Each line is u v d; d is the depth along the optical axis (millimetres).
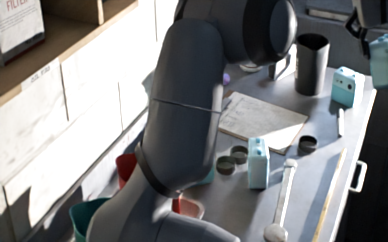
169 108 698
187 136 696
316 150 1547
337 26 2051
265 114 1700
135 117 1543
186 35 703
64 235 1272
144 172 708
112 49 1357
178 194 739
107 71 1354
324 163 1496
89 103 1309
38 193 1177
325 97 1795
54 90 1165
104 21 962
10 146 1064
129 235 712
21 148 1096
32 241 1159
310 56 1712
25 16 836
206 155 715
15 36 825
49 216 1205
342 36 2058
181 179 705
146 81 1567
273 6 716
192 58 697
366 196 2306
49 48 870
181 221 727
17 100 1059
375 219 2455
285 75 1913
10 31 813
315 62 1728
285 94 1813
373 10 1105
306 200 1369
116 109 1431
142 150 731
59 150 1222
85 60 1254
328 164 1492
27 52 857
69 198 1264
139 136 1550
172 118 696
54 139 1199
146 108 1584
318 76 1761
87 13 946
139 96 1543
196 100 697
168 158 697
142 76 1538
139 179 716
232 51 759
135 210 711
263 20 711
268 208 1345
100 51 1307
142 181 711
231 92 1820
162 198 731
